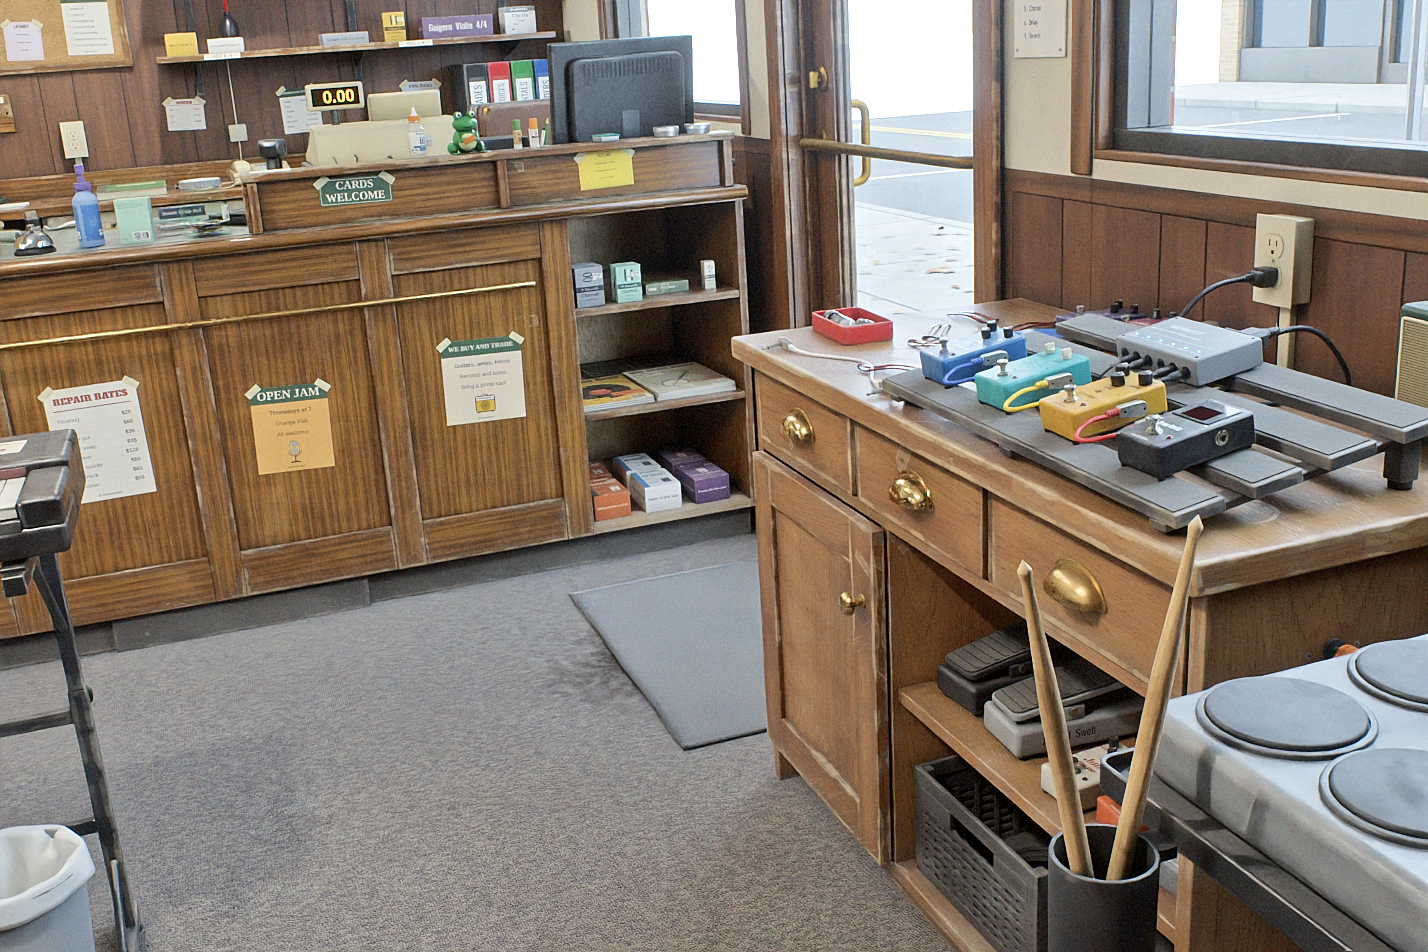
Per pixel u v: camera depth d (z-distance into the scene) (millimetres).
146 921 2171
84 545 3095
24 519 1638
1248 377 1539
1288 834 855
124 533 3118
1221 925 1380
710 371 3689
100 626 3185
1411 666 998
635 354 4014
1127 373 1509
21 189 4559
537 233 3250
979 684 1862
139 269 2976
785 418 2111
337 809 2466
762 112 3411
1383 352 1685
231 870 2297
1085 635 1455
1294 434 1369
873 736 1988
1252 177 1851
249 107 4751
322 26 4763
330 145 3255
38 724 1982
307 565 3266
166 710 2889
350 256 3119
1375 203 1661
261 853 2342
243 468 3171
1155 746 911
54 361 2977
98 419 3037
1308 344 1802
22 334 2942
